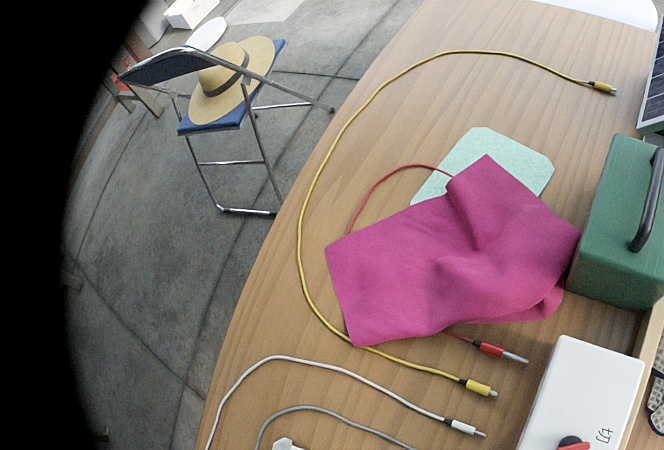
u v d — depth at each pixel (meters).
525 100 0.578
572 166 0.542
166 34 1.896
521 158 0.543
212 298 1.242
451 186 0.491
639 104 0.577
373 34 1.605
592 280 0.425
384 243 0.507
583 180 0.536
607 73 0.596
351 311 0.483
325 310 0.487
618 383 0.377
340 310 0.487
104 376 1.121
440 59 0.609
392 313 0.473
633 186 0.393
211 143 1.458
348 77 1.520
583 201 0.526
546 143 0.554
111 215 1.381
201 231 1.322
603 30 0.631
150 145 1.501
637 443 0.437
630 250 0.373
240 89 0.975
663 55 0.478
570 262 0.502
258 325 0.481
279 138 1.437
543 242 0.474
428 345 0.474
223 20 1.708
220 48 0.920
